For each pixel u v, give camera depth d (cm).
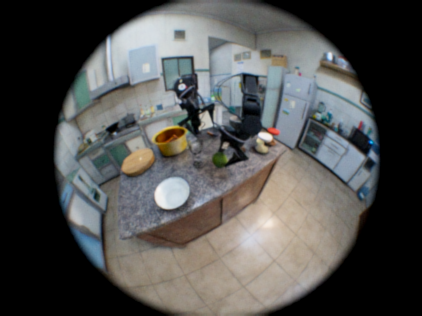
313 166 157.6
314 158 172.6
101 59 48.6
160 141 64.6
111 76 77.0
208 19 92.8
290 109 166.9
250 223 97.9
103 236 60.4
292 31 78.1
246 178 46.9
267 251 70.9
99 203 81.3
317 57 82.6
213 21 100.0
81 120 78.6
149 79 116.3
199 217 51.0
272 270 53.5
